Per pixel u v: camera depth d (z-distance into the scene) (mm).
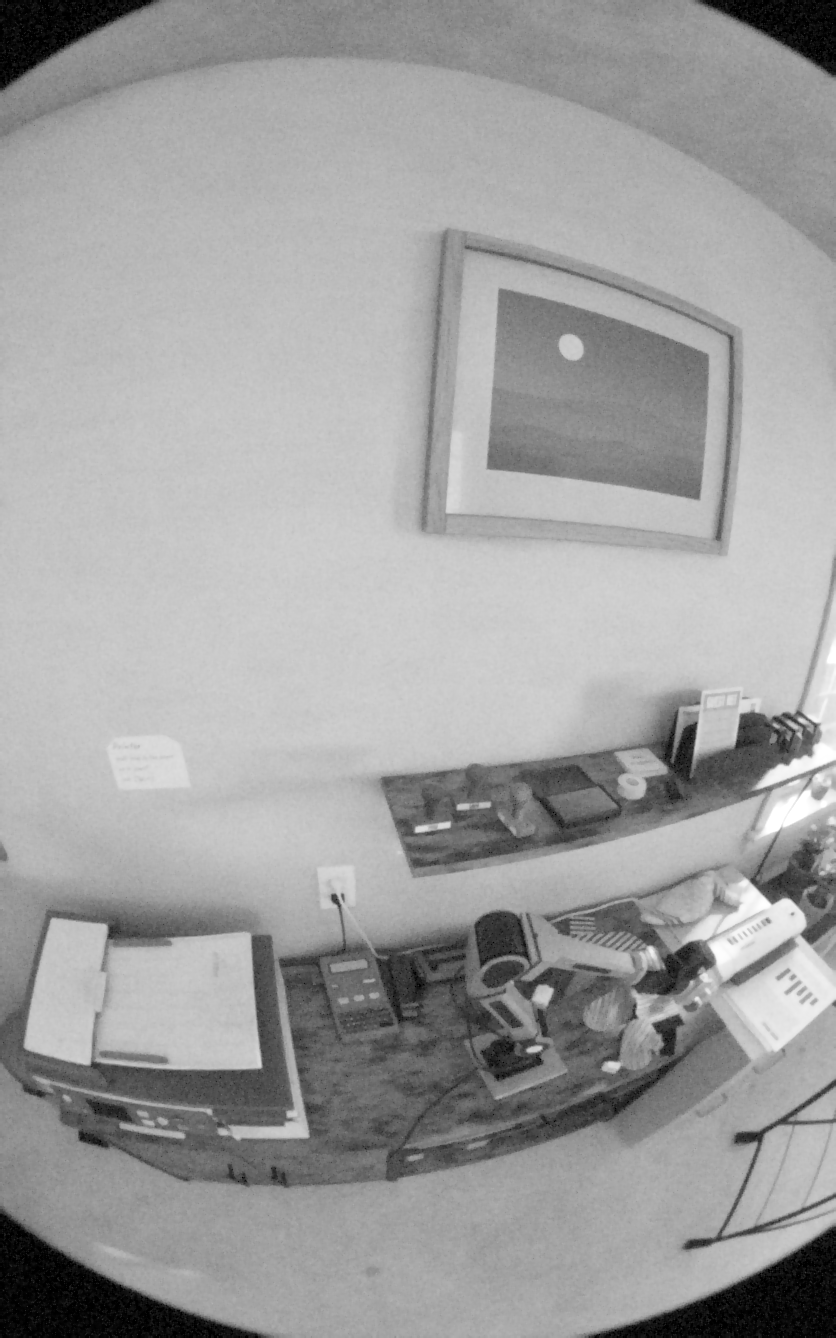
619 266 601
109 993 549
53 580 572
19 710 614
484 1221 662
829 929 988
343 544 671
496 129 462
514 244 541
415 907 954
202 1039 506
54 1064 367
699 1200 560
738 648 936
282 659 705
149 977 596
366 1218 664
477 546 719
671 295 613
